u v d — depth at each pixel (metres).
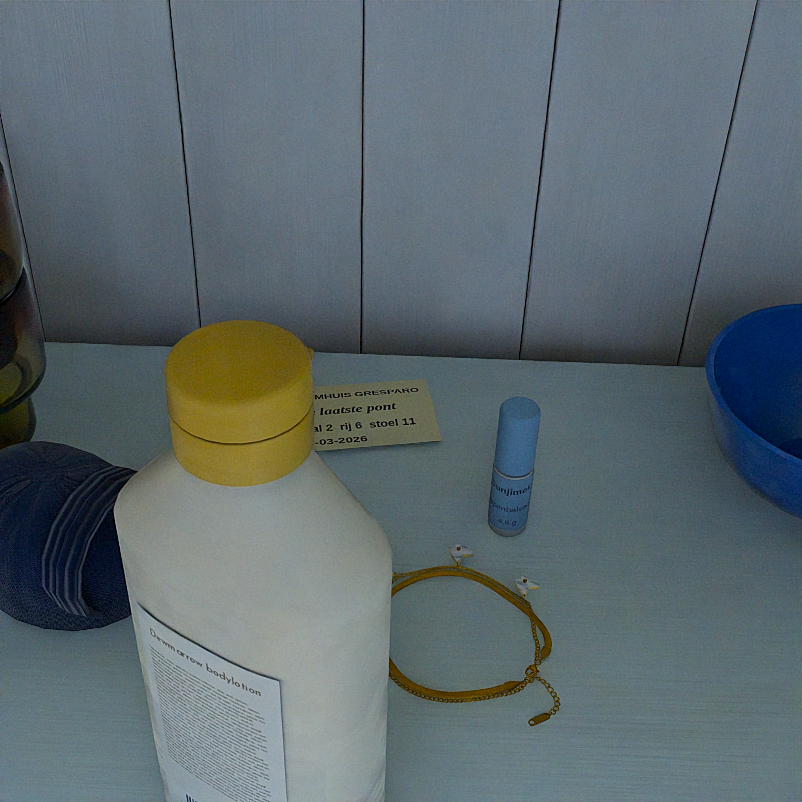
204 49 0.560
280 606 0.275
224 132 0.587
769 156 0.588
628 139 0.584
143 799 0.410
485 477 0.546
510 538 0.515
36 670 0.452
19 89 0.576
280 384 0.258
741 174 0.594
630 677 0.458
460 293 0.645
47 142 0.594
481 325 0.658
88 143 0.593
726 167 0.592
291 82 0.570
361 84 0.570
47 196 0.613
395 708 0.443
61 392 0.586
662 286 0.639
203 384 0.257
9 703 0.440
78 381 0.593
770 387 0.569
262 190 0.608
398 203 0.611
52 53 0.564
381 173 0.600
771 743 0.436
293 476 0.276
